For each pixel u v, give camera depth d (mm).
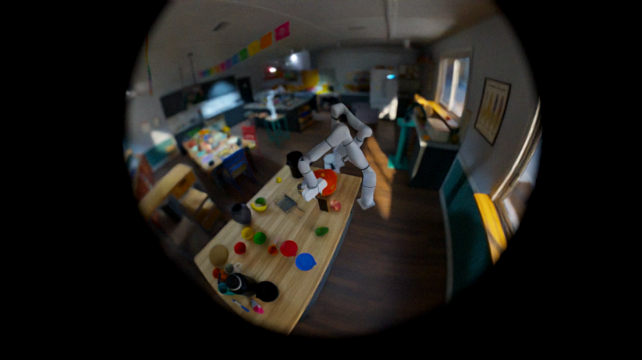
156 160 2380
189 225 1262
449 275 666
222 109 4729
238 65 5091
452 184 1474
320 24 1789
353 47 4660
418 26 1598
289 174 1437
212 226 1375
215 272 404
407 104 4288
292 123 4219
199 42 1155
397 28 1903
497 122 743
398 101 4376
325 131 4272
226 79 4740
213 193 2020
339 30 2231
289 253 642
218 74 4561
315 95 5486
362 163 856
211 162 1684
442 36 1811
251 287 382
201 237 1165
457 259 716
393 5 1048
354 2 1067
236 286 319
